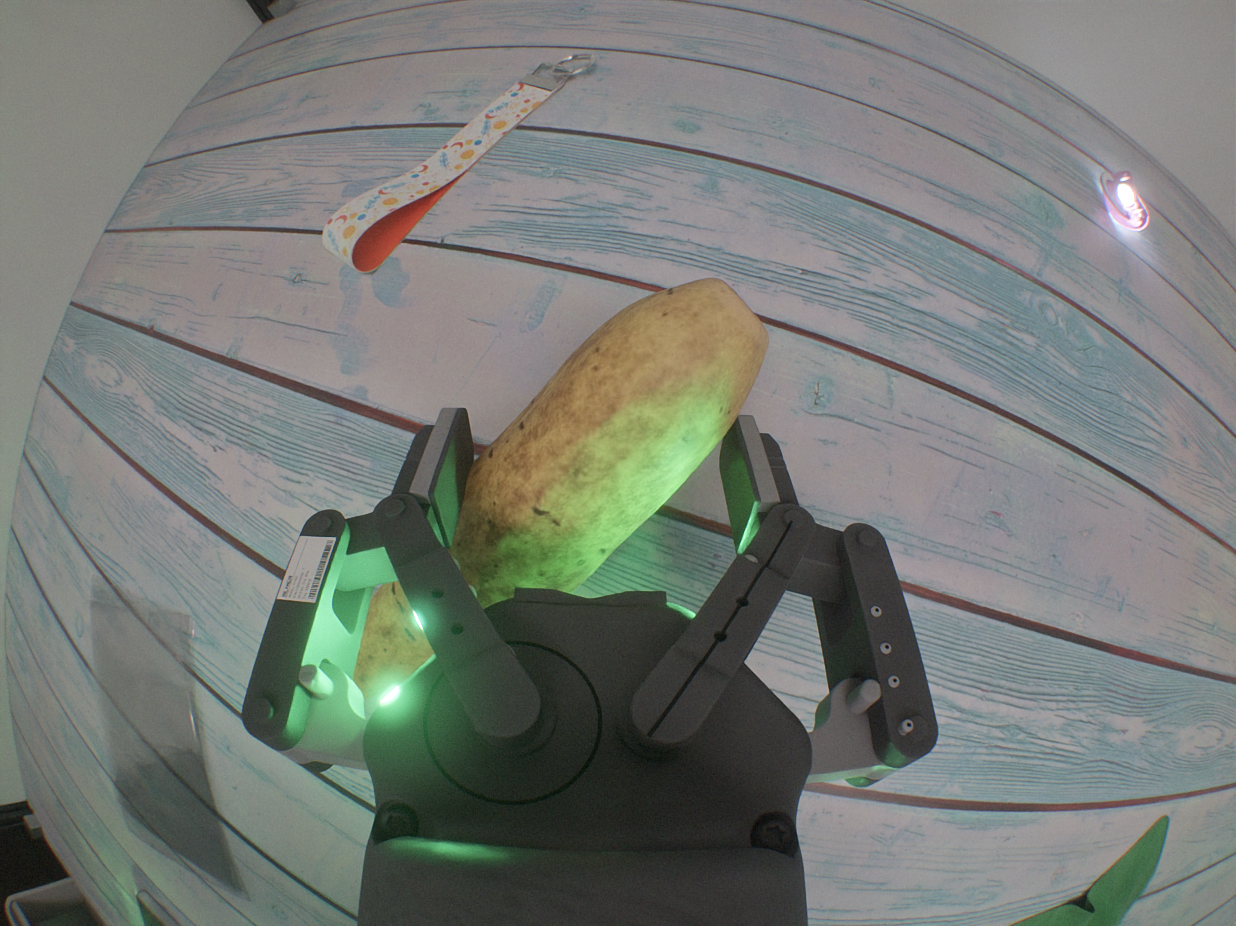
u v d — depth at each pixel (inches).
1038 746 6.53
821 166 9.31
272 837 7.86
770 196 9.27
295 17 14.74
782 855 2.16
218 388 10.08
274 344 10.03
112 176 12.46
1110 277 8.03
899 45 10.04
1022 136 9.05
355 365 9.58
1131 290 7.87
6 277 8.57
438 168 10.17
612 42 10.81
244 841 7.87
